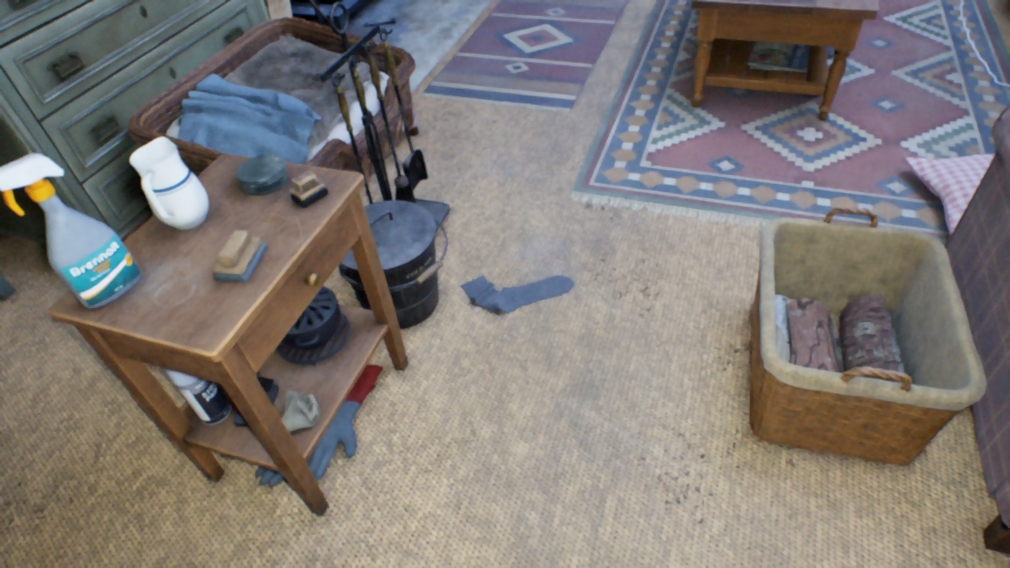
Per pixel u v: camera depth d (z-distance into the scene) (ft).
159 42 6.955
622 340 5.754
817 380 4.156
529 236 6.861
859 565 4.249
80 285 3.430
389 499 4.822
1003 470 3.931
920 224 6.534
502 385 5.496
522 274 6.452
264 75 7.274
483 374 5.594
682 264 6.391
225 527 4.757
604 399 5.320
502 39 10.347
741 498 4.633
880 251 5.182
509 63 9.730
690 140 7.908
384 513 4.746
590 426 5.147
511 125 8.486
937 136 7.598
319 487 4.628
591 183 7.426
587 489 4.766
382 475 4.969
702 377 5.407
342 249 4.309
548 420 5.215
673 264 6.400
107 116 6.522
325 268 4.156
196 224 4.034
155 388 4.232
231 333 3.369
